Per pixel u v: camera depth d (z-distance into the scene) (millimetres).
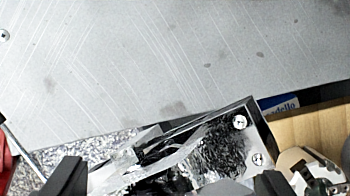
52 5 387
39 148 410
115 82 411
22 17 385
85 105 410
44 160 1329
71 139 414
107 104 413
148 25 406
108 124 417
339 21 440
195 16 412
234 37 423
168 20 408
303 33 435
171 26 410
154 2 403
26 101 399
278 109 1029
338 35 442
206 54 421
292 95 1042
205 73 425
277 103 1030
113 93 412
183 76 422
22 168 1321
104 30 400
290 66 440
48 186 122
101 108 413
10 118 400
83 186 144
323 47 442
